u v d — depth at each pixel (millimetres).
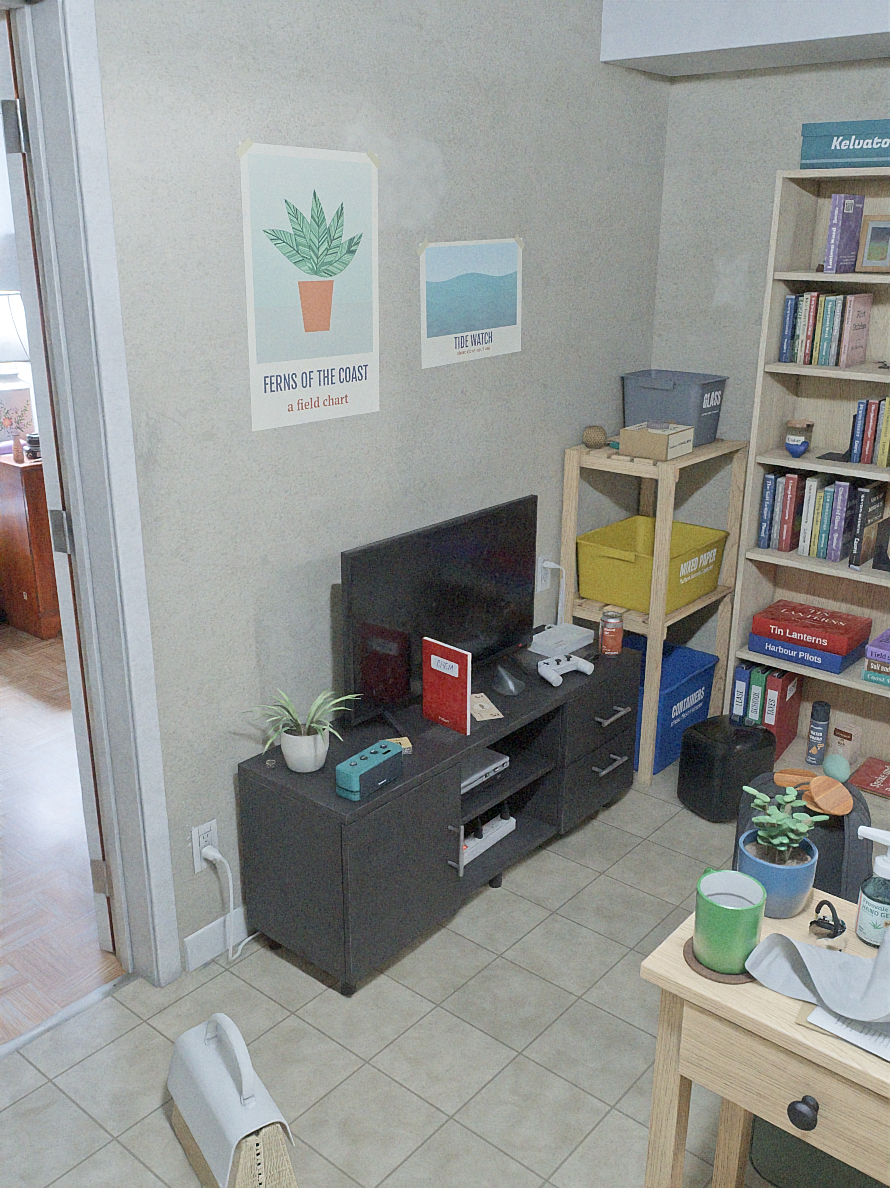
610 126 3112
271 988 2474
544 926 2698
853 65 2957
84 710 2369
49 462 2192
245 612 2435
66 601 2289
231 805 2532
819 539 3146
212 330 2200
